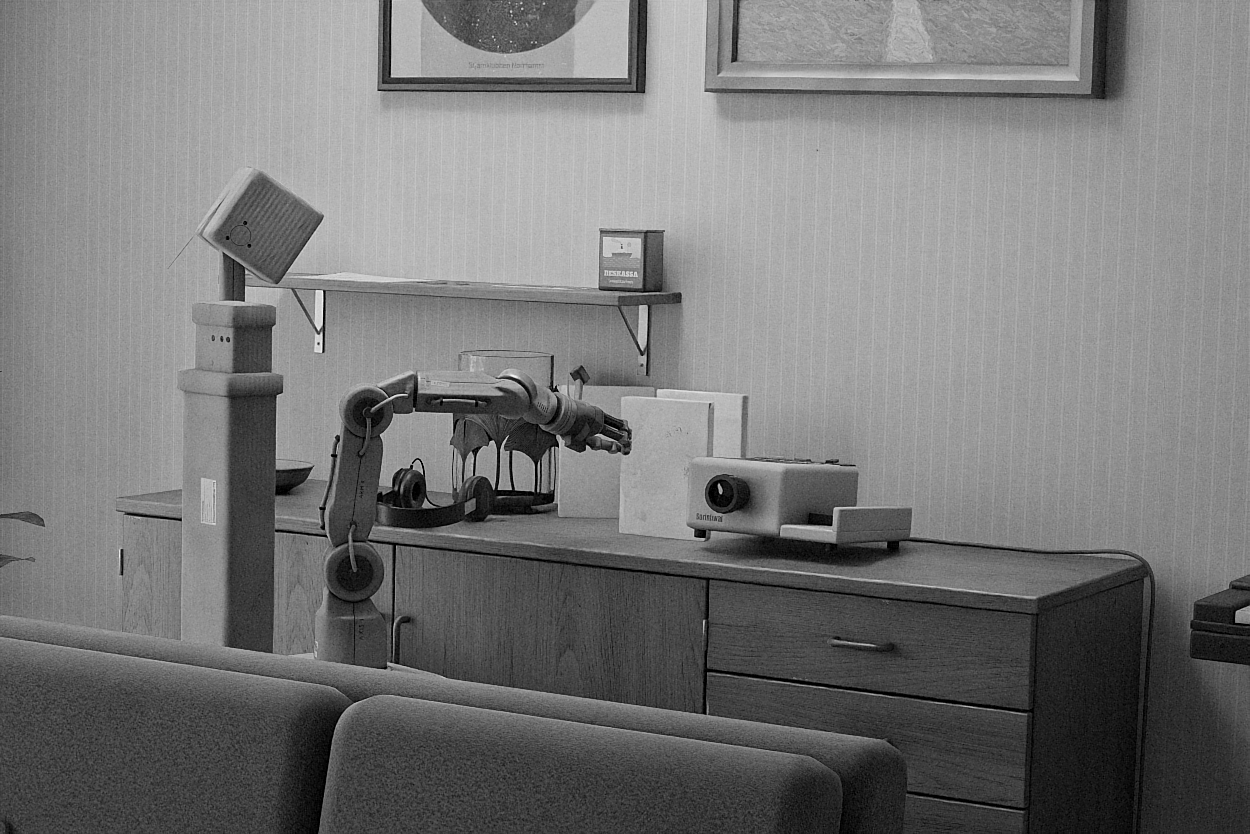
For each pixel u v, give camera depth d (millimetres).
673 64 4373
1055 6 4013
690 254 4380
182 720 2730
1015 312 4100
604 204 4456
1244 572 3943
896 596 3723
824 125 4243
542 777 2512
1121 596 3919
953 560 3950
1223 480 3950
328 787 2638
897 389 4208
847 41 4190
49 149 5066
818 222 4259
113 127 4982
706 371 4379
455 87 4561
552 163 4502
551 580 4018
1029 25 4036
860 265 4227
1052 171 4055
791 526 3892
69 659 2839
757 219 4314
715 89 4294
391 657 4178
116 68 4970
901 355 4201
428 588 4133
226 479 3700
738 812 2407
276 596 4284
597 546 4001
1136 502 4021
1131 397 4014
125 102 4964
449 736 2575
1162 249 3975
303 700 2681
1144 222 3986
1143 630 4028
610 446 4083
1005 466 4124
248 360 3712
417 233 4650
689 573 3888
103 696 2786
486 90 4531
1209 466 3960
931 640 3709
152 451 4984
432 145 4623
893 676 3742
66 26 5025
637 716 2620
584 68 4440
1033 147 4068
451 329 4627
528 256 4538
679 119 4374
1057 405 4075
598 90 4419
